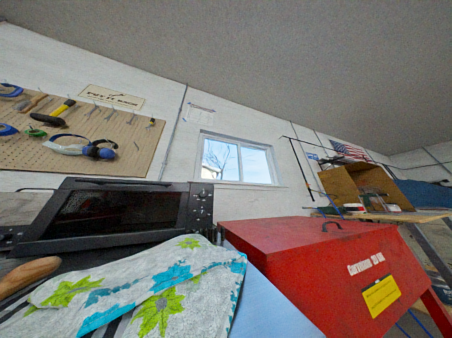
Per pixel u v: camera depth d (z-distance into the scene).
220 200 0.833
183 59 1.089
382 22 0.887
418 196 1.527
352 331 0.225
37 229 0.213
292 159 1.438
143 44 0.983
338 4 0.803
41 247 0.205
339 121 1.957
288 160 1.395
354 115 1.829
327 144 2.105
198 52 1.041
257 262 0.257
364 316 0.248
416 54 1.084
